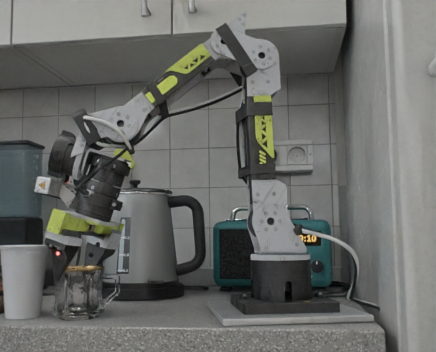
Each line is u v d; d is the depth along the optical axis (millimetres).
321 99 1363
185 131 1403
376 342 706
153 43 1143
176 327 748
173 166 1398
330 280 1168
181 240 1376
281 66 1310
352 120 1138
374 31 831
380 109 796
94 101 1447
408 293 652
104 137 843
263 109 861
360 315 772
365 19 919
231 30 874
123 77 1386
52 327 769
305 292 835
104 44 1146
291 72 1359
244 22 881
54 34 1131
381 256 822
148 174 1405
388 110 739
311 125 1360
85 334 761
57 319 832
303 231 839
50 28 1133
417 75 672
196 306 966
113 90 1442
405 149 667
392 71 700
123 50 1184
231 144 1383
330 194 1336
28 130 1464
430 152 661
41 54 1204
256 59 872
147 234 1090
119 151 854
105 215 848
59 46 1155
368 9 884
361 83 988
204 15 1089
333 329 718
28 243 1250
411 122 667
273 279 827
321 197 1338
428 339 639
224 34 870
